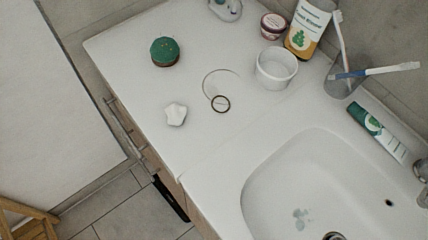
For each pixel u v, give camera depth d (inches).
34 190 38.64
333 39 23.50
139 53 25.04
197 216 27.06
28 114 27.89
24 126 28.69
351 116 21.98
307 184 24.06
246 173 19.52
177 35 26.25
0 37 20.29
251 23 27.30
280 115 21.93
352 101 22.74
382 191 20.25
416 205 18.32
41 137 31.77
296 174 24.41
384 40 19.47
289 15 26.35
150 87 23.13
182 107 20.53
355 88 23.45
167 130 21.13
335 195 23.50
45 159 35.26
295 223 22.40
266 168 22.05
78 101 31.73
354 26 21.00
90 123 36.30
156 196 51.55
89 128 36.94
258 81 23.20
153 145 20.50
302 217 22.67
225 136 20.94
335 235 21.37
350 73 21.02
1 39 20.46
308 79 23.83
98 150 42.55
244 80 23.63
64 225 48.29
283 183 23.96
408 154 20.21
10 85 23.96
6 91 24.11
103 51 25.16
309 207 23.10
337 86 23.52
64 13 22.23
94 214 49.51
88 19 24.27
